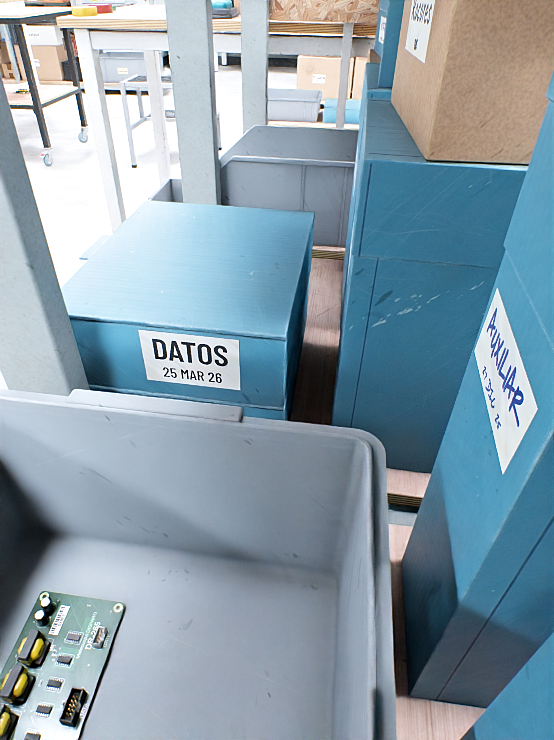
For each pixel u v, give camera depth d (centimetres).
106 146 141.7
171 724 32.9
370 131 37.8
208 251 52.8
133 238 55.1
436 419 45.6
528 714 16.8
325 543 38.5
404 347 41.3
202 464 34.6
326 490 34.4
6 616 38.2
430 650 30.4
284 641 37.1
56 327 38.5
